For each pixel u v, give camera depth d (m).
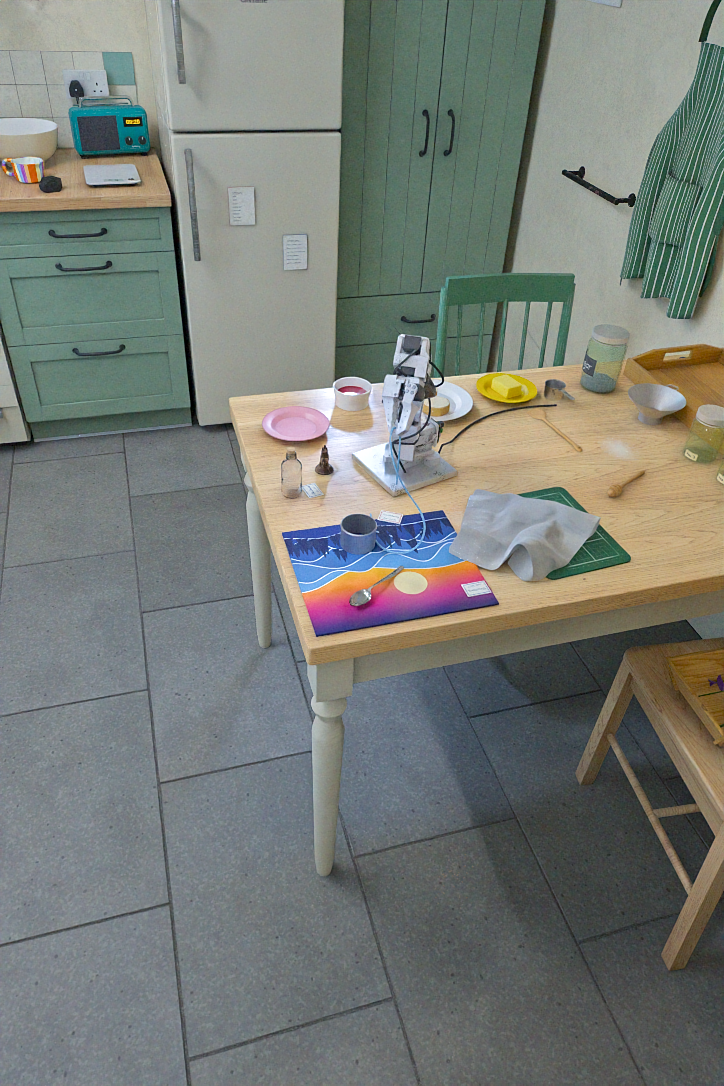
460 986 1.544
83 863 1.702
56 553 2.493
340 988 1.530
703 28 1.896
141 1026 1.462
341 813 1.827
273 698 2.080
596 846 1.791
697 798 1.449
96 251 2.568
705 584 1.368
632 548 1.410
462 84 2.640
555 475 1.584
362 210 2.809
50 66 2.695
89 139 2.718
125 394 2.914
